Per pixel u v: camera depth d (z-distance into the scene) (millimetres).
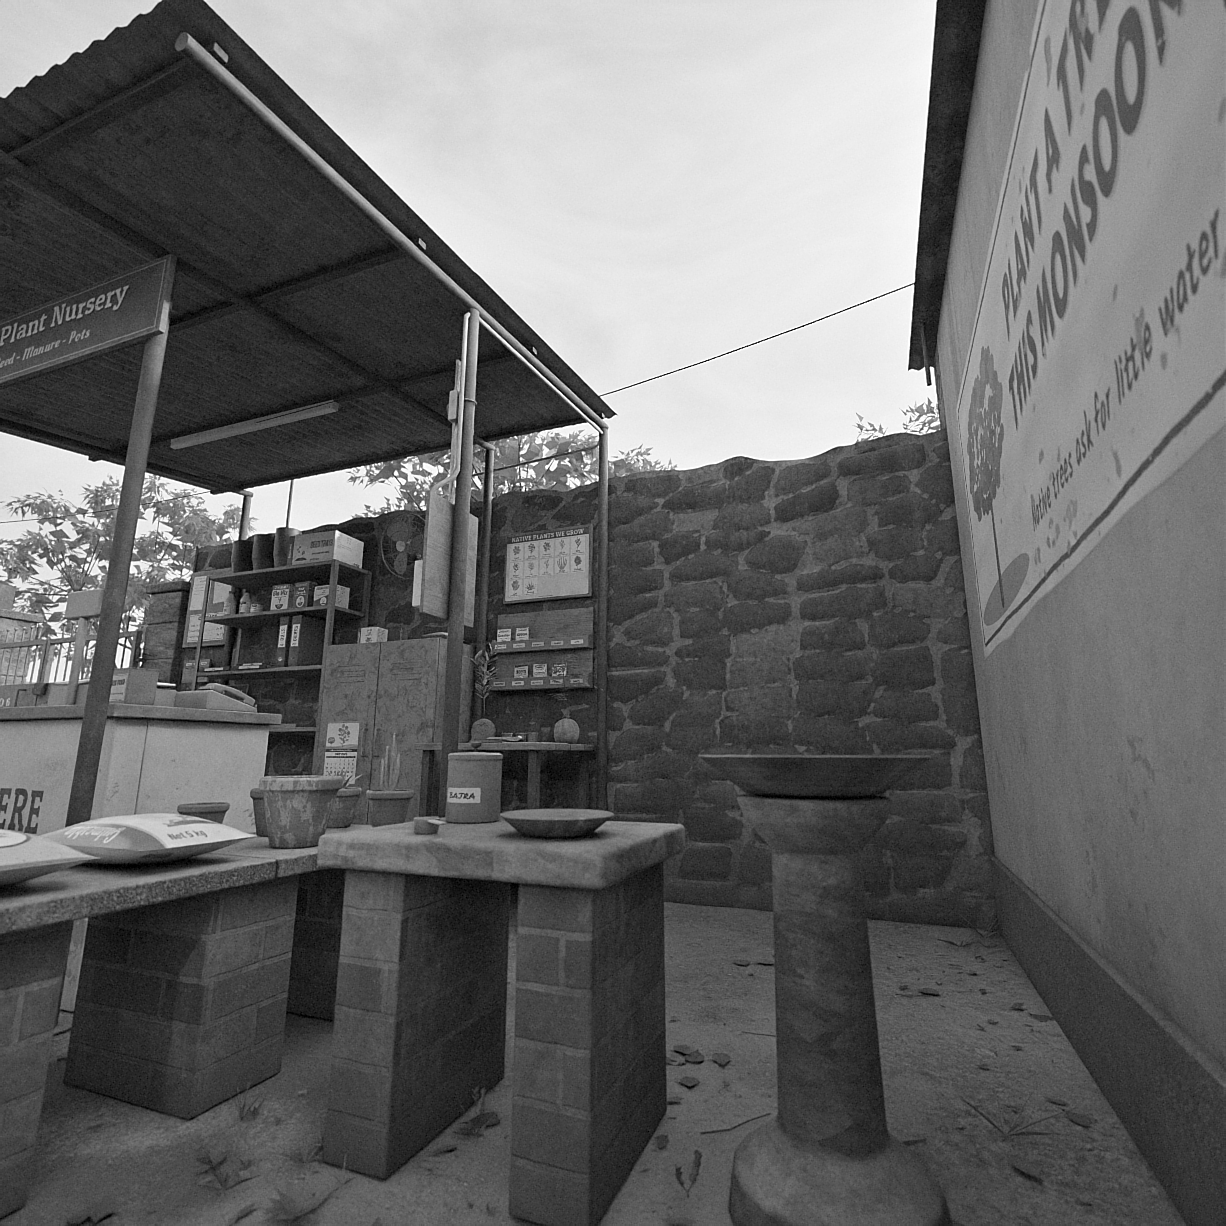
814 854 1105
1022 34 1442
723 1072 1542
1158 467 952
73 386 3249
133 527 2053
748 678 3335
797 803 1079
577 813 1377
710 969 2282
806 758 1025
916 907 2871
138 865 1397
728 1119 1346
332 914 1891
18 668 6033
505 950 1544
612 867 1093
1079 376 1254
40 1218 1053
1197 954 959
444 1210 1074
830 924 1078
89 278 2424
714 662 3418
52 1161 1201
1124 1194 1107
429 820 1287
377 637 3975
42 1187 1130
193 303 2615
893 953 2479
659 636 3550
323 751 3693
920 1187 997
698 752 3364
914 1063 1596
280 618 4158
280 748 4379
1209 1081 912
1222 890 870
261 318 2596
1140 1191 1111
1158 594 990
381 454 4352
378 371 3234
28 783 2147
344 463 4478
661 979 1391
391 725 3555
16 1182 1067
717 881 3215
